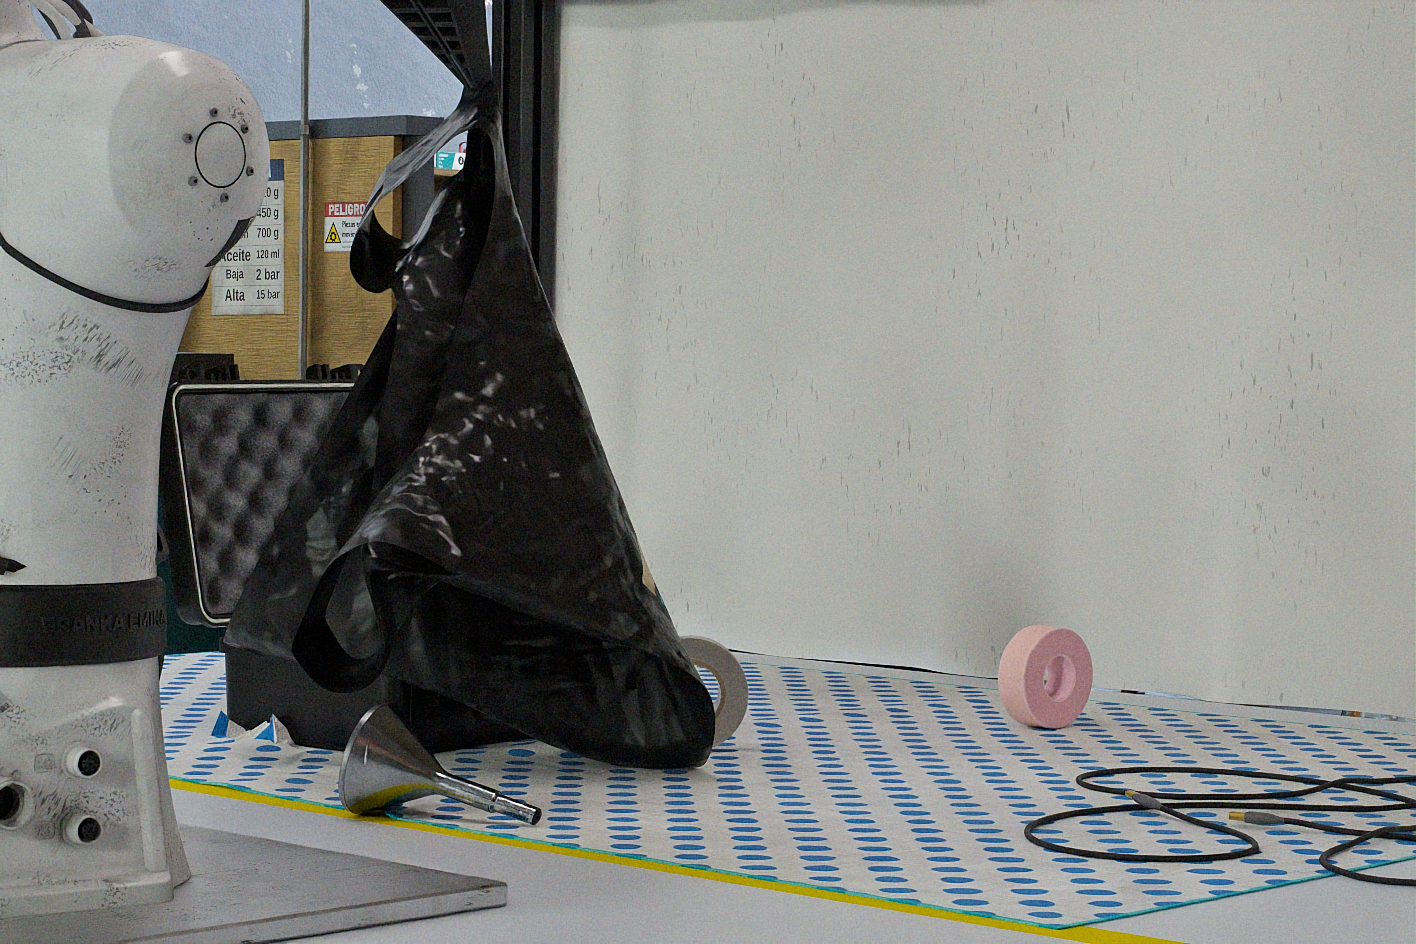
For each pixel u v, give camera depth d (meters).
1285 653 2.467
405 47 11.720
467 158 2.051
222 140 1.480
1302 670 2.462
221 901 1.522
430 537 1.922
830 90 2.743
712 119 2.846
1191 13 2.509
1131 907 1.600
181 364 6.829
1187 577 2.529
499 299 1.999
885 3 2.703
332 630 2.041
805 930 1.535
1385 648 2.422
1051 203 2.605
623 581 1.981
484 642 2.045
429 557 1.916
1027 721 2.294
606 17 2.928
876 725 2.308
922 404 2.699
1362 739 2.264
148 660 1.562
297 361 6.973
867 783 2.018
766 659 2.758
